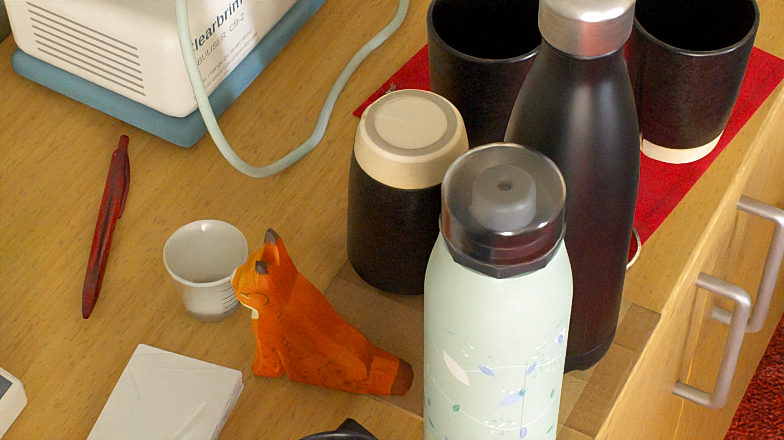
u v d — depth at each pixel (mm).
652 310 911
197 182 985
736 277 1291
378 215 876
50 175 990
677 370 1173
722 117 955
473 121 940
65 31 975
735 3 944
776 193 1329
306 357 858
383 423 868
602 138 742
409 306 915
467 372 752
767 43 1060
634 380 900
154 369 876
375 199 870
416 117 866
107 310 921
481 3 958
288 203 973
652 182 979
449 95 934
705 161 990
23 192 981
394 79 1041
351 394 881
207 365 877
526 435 793
